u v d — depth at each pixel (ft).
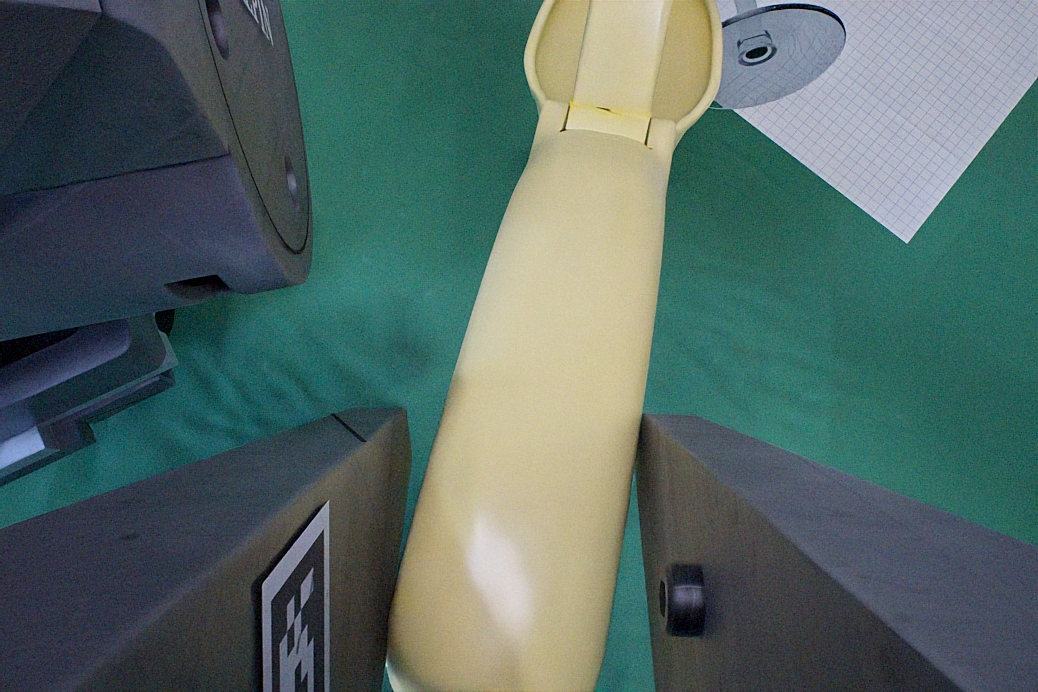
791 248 1.255
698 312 1.216
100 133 0.199
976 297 1.255
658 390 1.180
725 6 1.366
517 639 0.289
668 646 0.278
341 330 1.171
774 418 1.181
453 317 1.188
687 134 1.296
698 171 1.280
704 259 1.240
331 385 1.148
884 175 1.300
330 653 0.216
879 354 1.219
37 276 0.241
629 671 1.074
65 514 0.167
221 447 1.115
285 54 0.367
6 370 0.507
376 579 0.284
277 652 0.164
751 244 1.252
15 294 0.247
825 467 0.236
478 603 0.293
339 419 0.307
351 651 0.244
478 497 0.306
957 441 1.191
